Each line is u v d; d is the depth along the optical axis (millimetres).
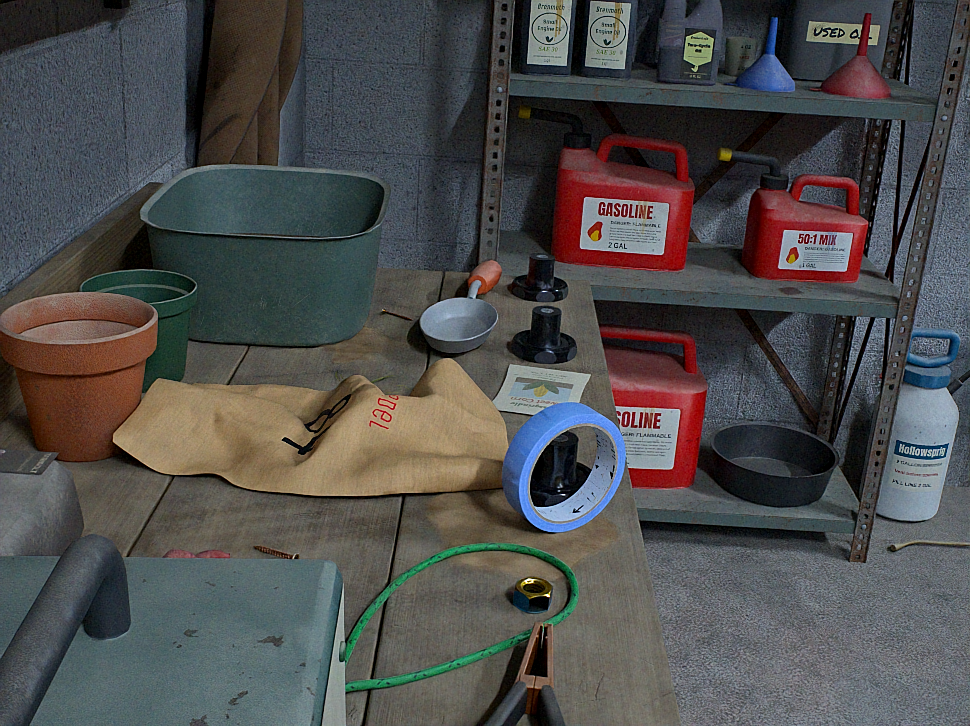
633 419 2634
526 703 689
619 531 902
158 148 1575
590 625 782
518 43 2665
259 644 422
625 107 2710
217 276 1175
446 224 2817
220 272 1173
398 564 839
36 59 1142
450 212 2806
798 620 2413
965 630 2415
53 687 396
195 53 1736
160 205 1277
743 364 2929
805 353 2914
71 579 377
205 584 458
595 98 2298
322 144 2756
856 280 2564
